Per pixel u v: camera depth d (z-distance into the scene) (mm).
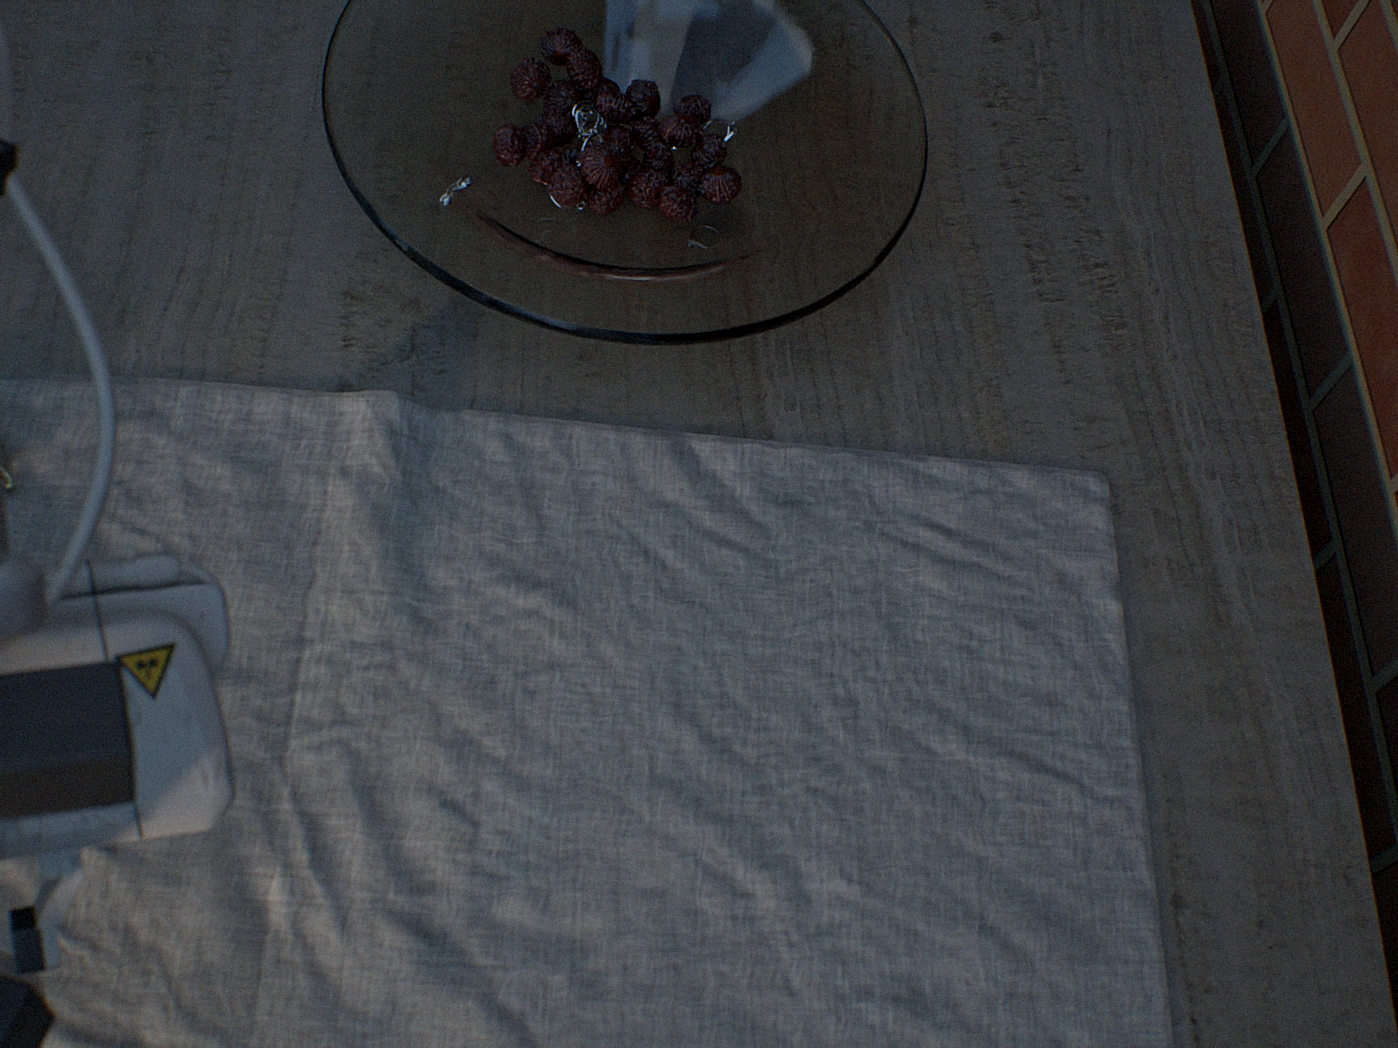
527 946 773
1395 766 967
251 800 786
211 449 875
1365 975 831
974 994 795
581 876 794
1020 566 919
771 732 846
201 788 540
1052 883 830
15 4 1008
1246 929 834
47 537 834
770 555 897
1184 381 1003
